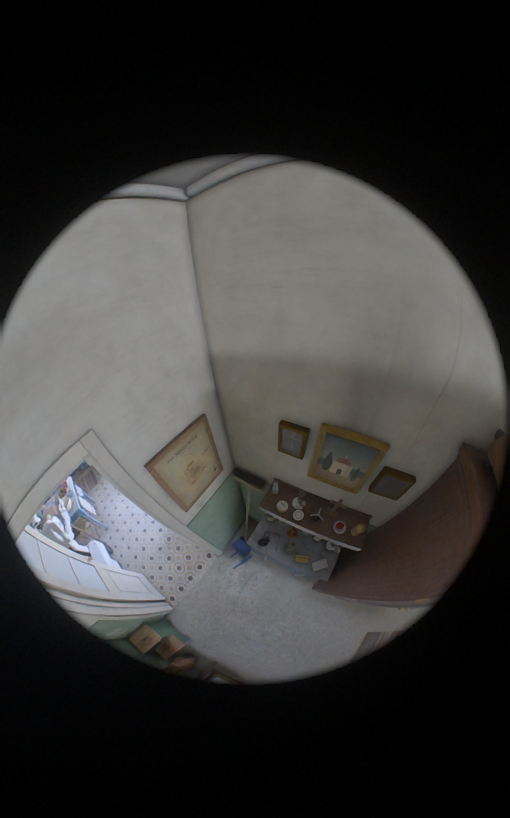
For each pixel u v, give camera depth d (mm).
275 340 568
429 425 374
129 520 2050
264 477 1200
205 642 774
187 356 687
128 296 382
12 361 127
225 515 1500
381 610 722
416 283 201
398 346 340
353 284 319
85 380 364
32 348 179
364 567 655
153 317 492
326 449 699
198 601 1231
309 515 907
